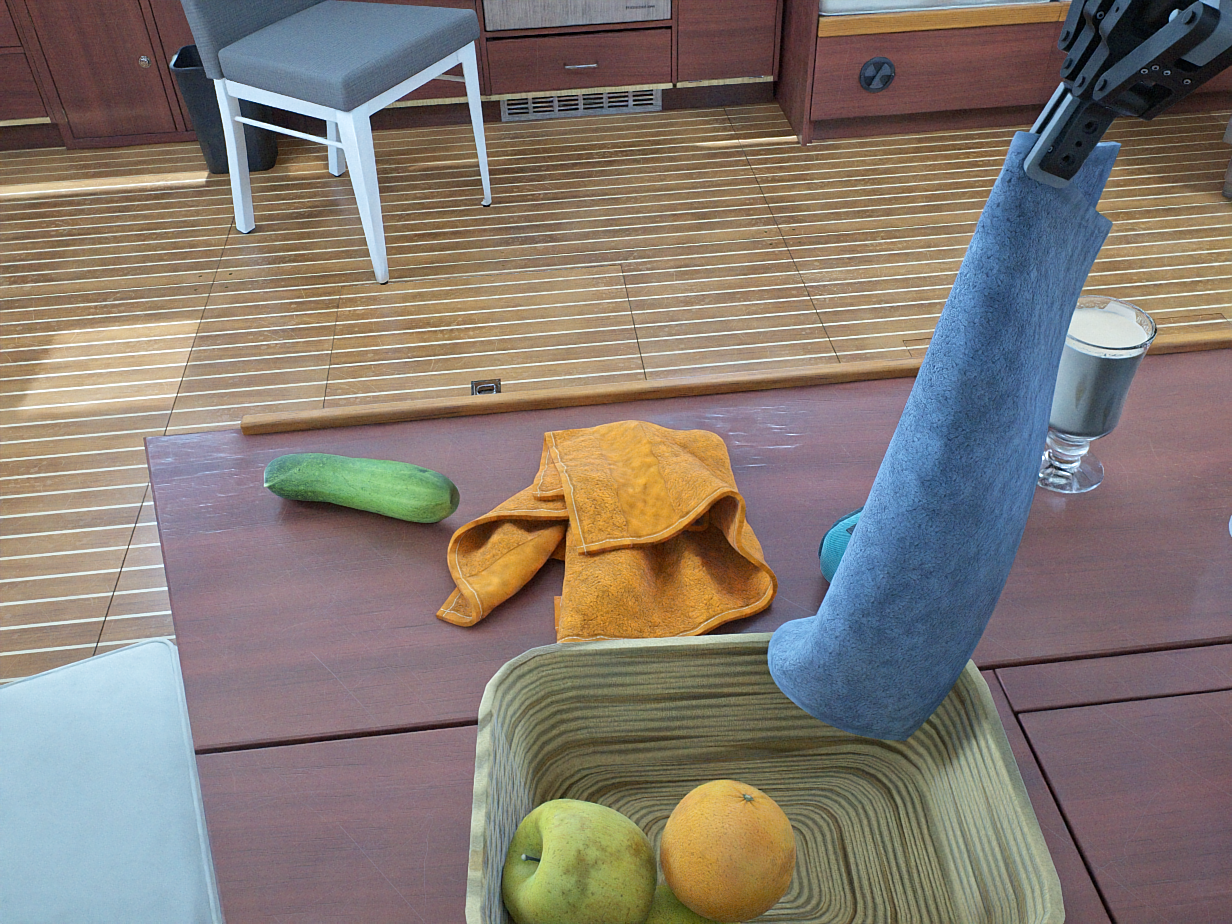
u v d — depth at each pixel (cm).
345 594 84.9
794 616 82.0
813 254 262.6
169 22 298.6
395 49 236.2
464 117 323.3
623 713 70.8
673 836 57.6
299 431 100.5
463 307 248.9
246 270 263.8
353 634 81.8
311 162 307.7
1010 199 50.2
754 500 91.8
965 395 54.4
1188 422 98.1
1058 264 54.7
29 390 229.0
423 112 321.0
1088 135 47.2
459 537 86.8
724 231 272.1
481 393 226.0
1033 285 52.8
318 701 77.2
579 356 233.2
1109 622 80.8
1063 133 47.5
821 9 287.0
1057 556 86.0
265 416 100.4
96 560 190.6
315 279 259.8
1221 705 75.0
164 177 303.0
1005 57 297.2
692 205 282.8
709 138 312.9
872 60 292.9
